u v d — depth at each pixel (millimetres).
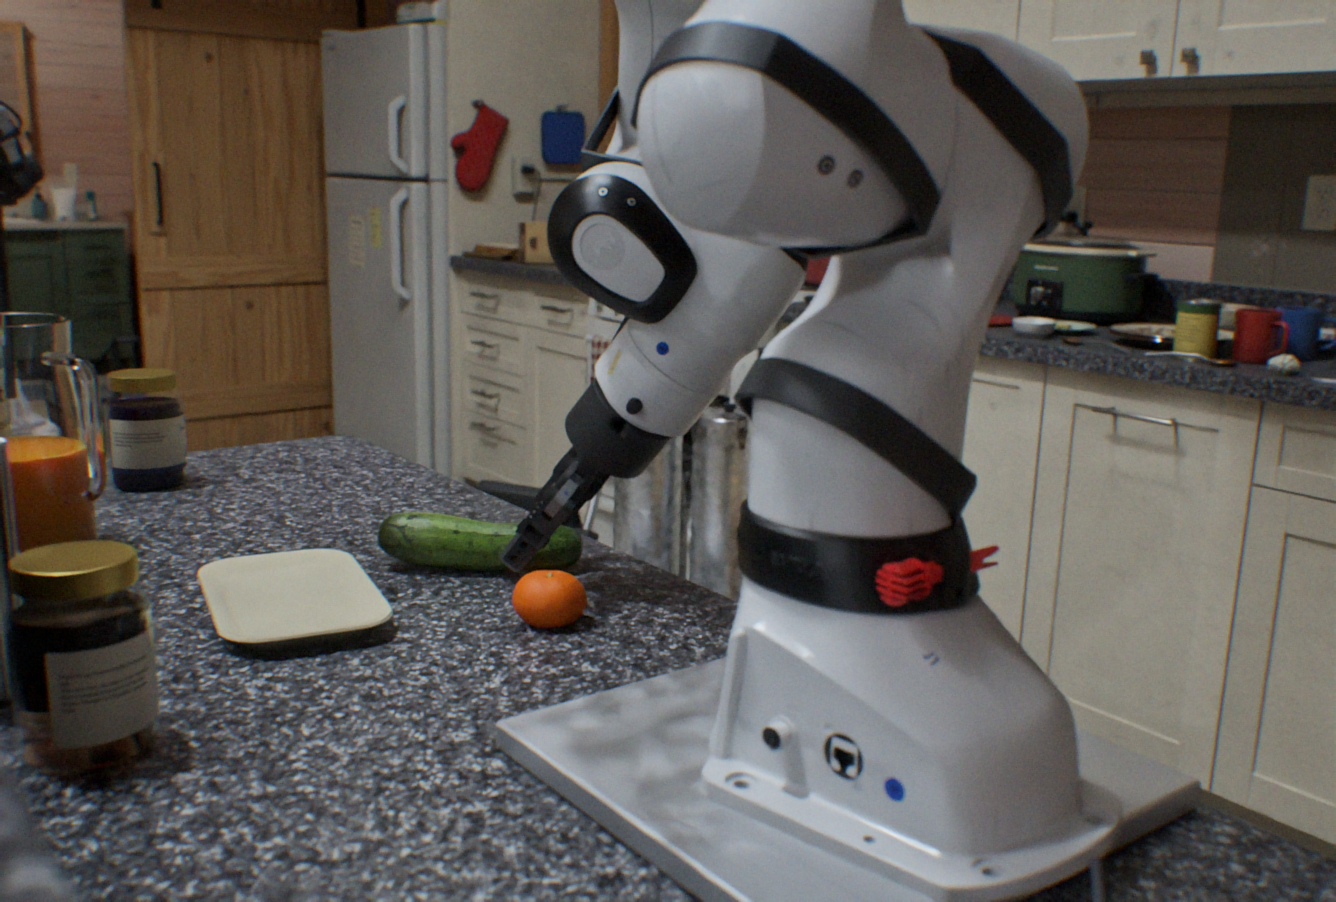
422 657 853
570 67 4550
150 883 582
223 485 1279
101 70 7128
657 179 566
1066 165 624
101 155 7213
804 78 530
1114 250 2758
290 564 1012
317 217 5234
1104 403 2454
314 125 5152
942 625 610
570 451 1001
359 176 4794
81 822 633
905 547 610
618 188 855
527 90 4459
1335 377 2161
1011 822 579
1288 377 2170
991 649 612
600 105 4629
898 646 599
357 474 1338
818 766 619
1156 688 2446
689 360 897
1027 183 612
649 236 851
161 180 4768
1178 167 2905
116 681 675
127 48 4659
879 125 547
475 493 1275
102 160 7222
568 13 4502
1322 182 2643
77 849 608
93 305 6866
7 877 237
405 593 977
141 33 4679
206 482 1289
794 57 529
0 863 242
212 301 5032
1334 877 613
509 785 682
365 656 852
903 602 586
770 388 616
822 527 615
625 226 851
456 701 785
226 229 5012
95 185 7224
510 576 1024
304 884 584
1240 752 2315
